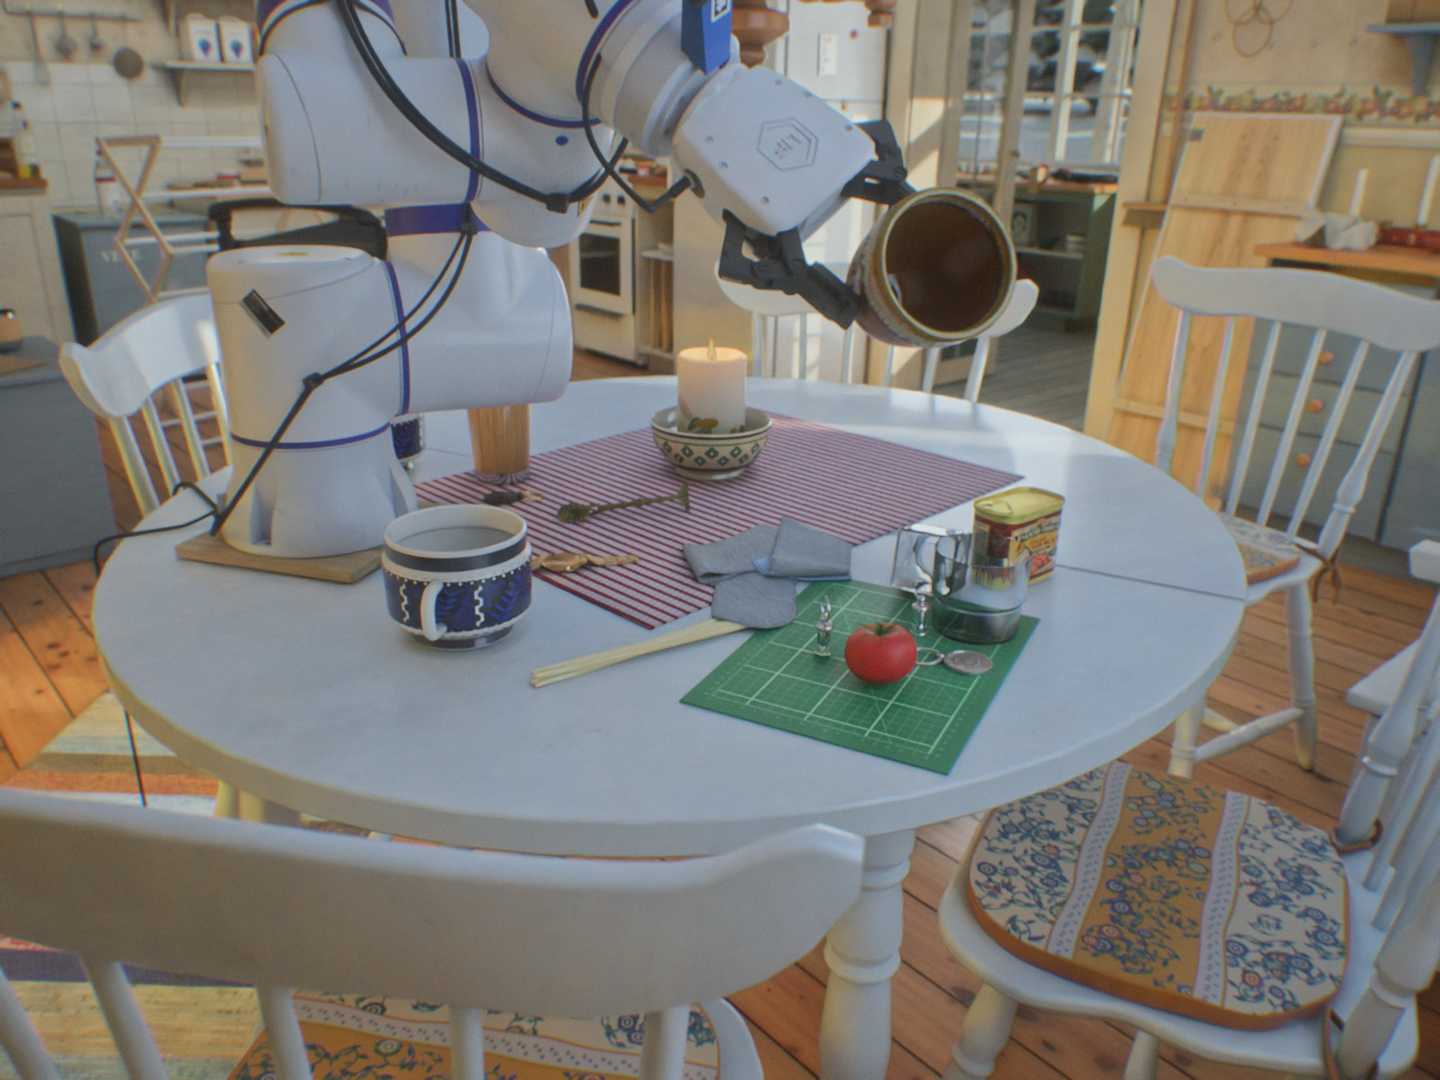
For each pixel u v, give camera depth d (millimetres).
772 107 722
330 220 5025
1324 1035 980
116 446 4069
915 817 802
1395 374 1935
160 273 3869
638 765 820
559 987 484
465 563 935
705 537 1245
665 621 1041
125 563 1149
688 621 1047
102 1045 1519
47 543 3003
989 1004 1123
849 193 756
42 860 475
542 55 741
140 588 1093
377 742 842
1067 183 6266
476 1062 517
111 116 4864
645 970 480
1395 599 3009
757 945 478
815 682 937
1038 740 863
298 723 865
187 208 4990
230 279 1056
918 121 4543
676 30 706
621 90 720
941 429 1681
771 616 1040
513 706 896
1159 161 3794
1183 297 2254
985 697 919
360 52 762
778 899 463
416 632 959
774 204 699
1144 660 991
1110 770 1351
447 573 935
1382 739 1211
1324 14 3324
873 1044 997
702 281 4720
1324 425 3163
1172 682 954
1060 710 906
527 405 1380
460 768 812
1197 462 3613
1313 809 2100
